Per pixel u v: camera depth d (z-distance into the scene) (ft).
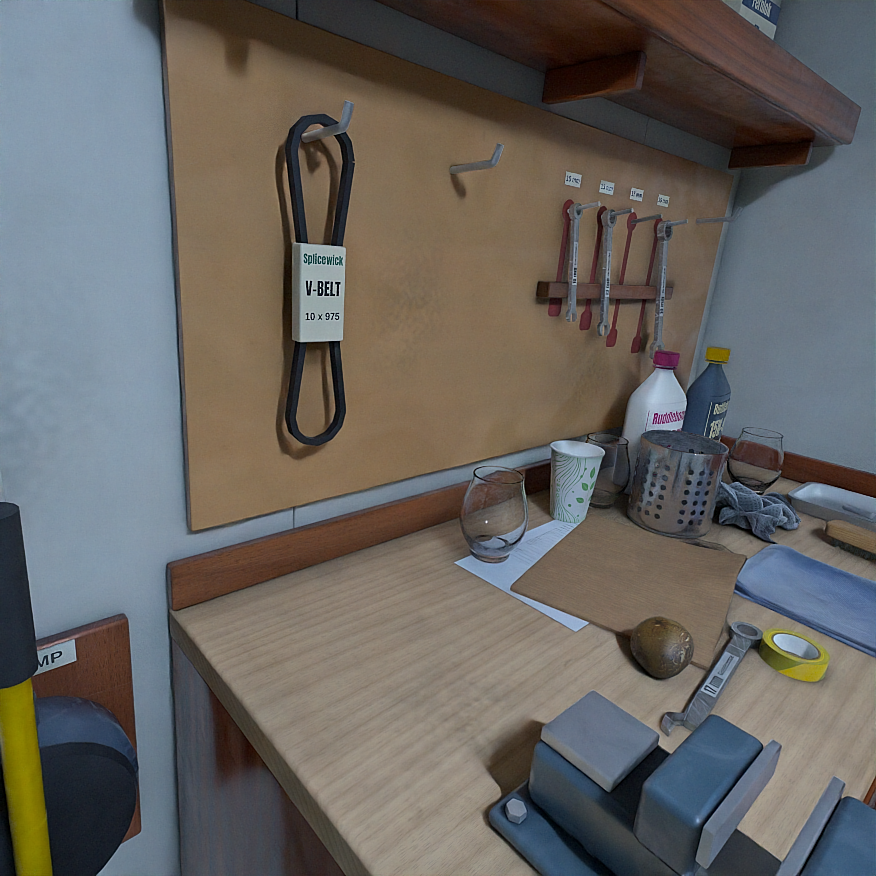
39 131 1.472
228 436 1.960
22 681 1.375
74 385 1.664
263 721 1.576
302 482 2.208
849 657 2.065
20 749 1.430
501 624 2.069
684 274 3.738
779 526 3.103
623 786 1.226
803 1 3.617
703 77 2.428
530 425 3.079
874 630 2.209
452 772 1.468
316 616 2.030
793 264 3.823
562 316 3.010
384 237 2.160
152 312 1.747
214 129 1.685
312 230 1.963
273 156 1.814
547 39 2.138
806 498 3.484
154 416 1.831
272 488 2.128
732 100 2.714
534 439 3.137
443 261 2.379
